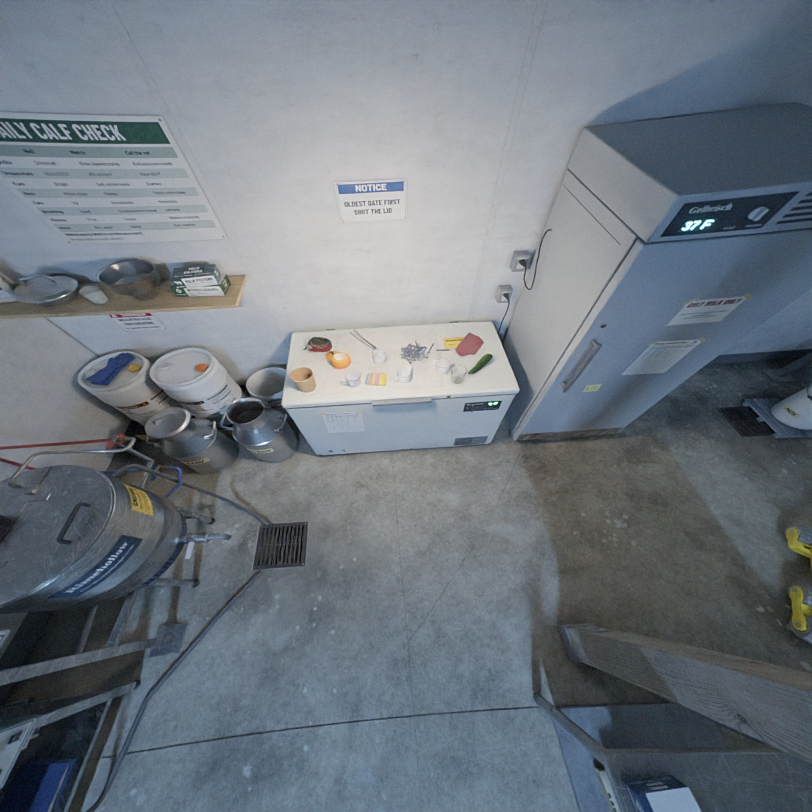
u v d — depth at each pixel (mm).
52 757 1544
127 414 2392
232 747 1656
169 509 1758
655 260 1145
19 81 1220
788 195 992
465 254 1880
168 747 1668
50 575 1229
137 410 2332
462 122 1357
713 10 1189
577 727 1322
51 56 1173
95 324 2150
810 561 2077
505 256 1908
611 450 2538
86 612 1996
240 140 1362
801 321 2601
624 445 2561
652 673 1206
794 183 971
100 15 1105
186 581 1952
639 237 1123
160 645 1807
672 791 937
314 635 1887
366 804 1548
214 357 2325
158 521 1624
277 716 1706
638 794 934
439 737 1649
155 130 1323
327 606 1967
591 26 1182
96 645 1904
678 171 1061
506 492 2359
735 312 1403
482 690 1738
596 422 2277
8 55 1172
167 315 2121
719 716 980
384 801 1551
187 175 1452
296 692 1752
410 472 2470
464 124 1363
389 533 2209
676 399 2812
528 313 1998
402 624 1906
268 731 1681
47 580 1221
